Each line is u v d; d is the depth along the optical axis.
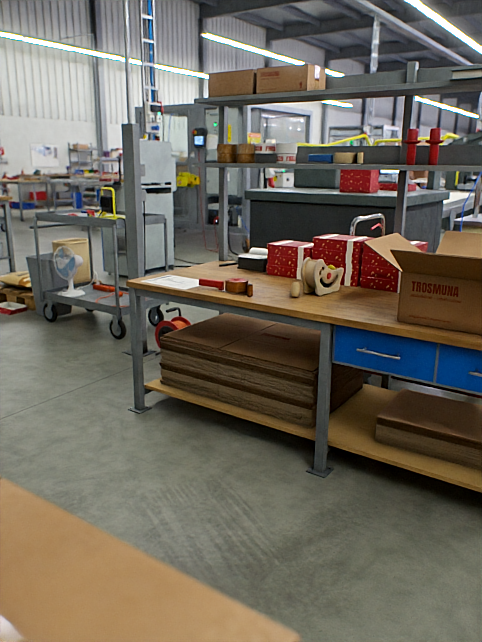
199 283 2.653
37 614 0.600
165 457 2.514
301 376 2.464
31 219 12.553
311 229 4.347
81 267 5.382
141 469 2.414
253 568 1.832
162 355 2.935
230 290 2.553
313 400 2.468
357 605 1.683
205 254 8.040
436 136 2.421
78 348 3.962
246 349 2.700
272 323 3.141
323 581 1.779
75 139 16.606
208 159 8.279
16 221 12.114
